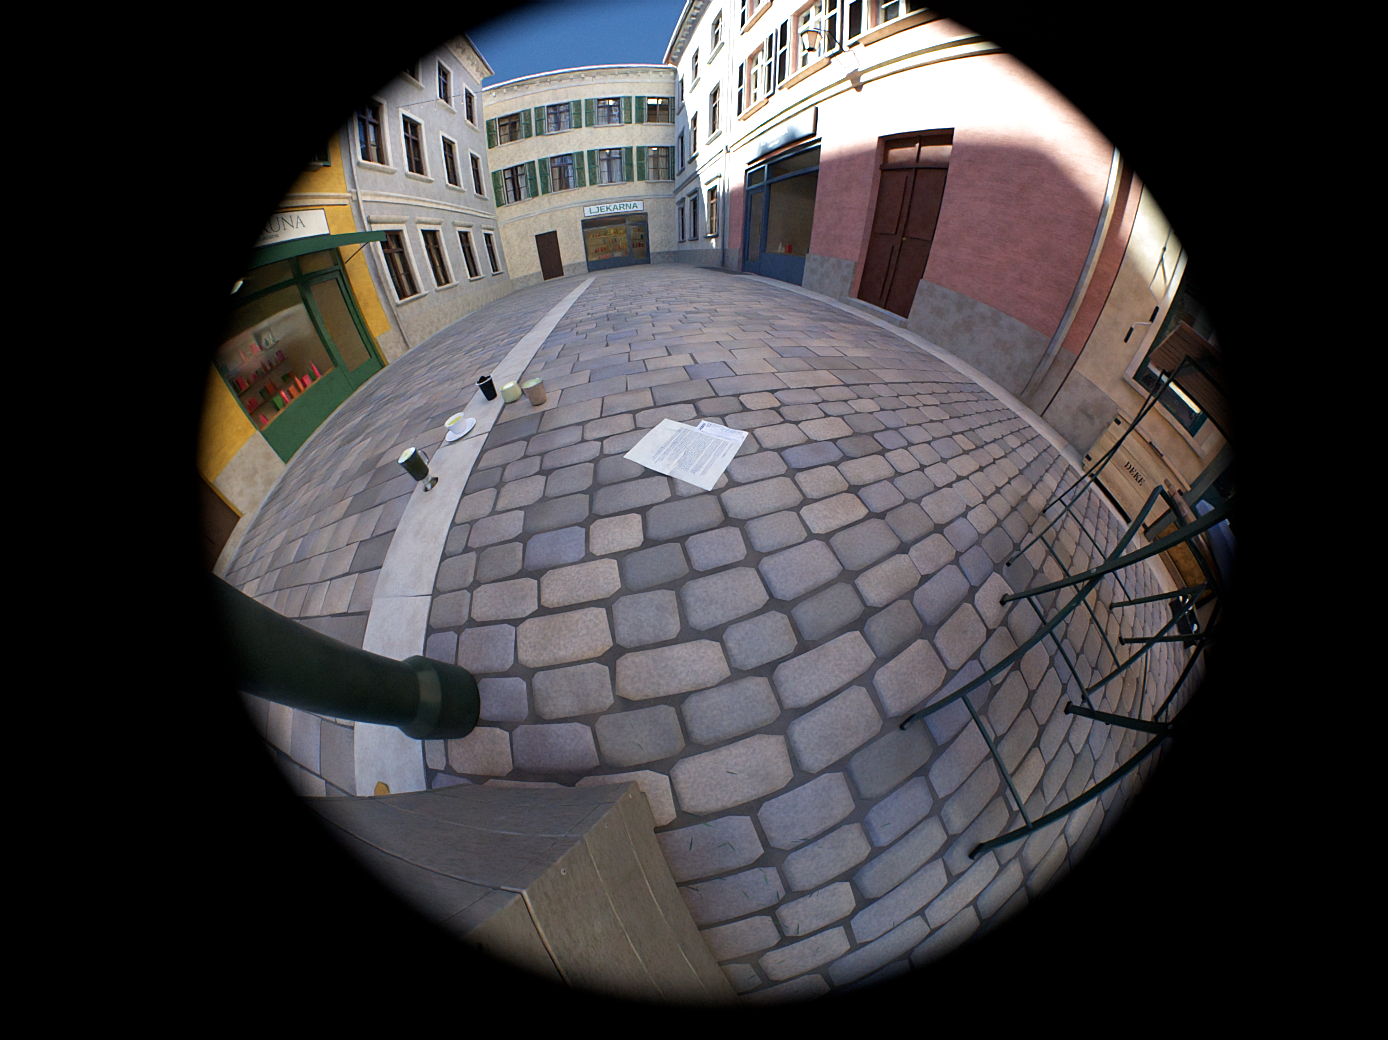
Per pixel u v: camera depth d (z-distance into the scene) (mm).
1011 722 238
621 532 566
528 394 878
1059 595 398
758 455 740
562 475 677
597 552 531
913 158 1198
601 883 64
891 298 2527
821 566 520
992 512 622
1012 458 828
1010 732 225
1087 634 292
